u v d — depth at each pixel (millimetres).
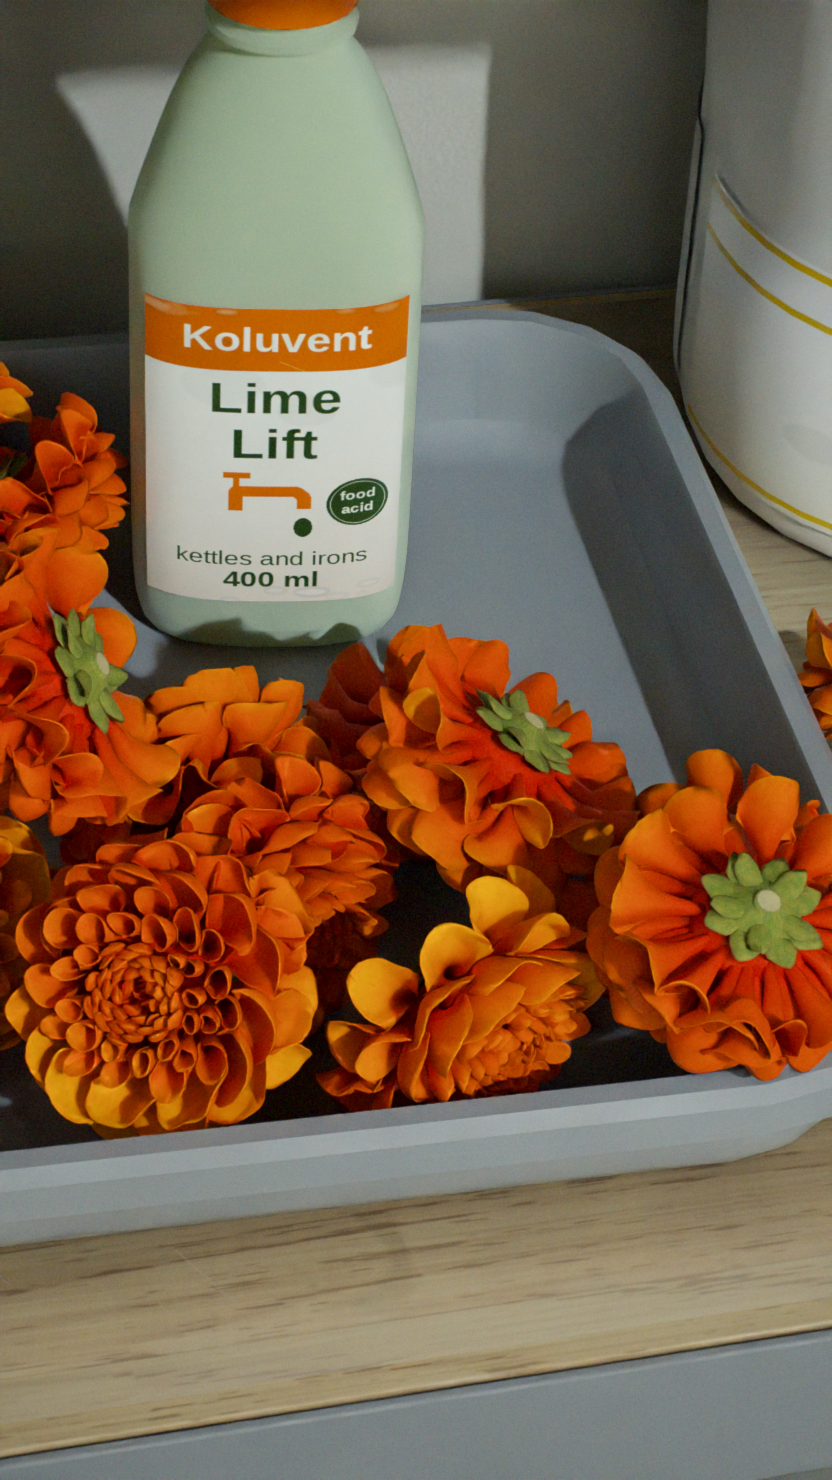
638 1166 709
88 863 681
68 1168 660
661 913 677
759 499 892
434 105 953
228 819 706
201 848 691
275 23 736
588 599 869
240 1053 678
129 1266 692
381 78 944
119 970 675
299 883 707
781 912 676
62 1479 659
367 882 716
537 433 914
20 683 682
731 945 671
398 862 734
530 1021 684
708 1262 701
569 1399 680
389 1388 671
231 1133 668
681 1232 707
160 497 815
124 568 870
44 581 699
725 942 675
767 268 850
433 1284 693
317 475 808
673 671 840
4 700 681
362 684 798
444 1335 682
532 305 982
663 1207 712
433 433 913
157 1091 674
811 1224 710
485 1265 697
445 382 908
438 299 996
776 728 782
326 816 712
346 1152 670
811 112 809
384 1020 682
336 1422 667
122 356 885
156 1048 677
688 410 917
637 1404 686
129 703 721
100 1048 679
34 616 692
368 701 799
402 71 944
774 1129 691
